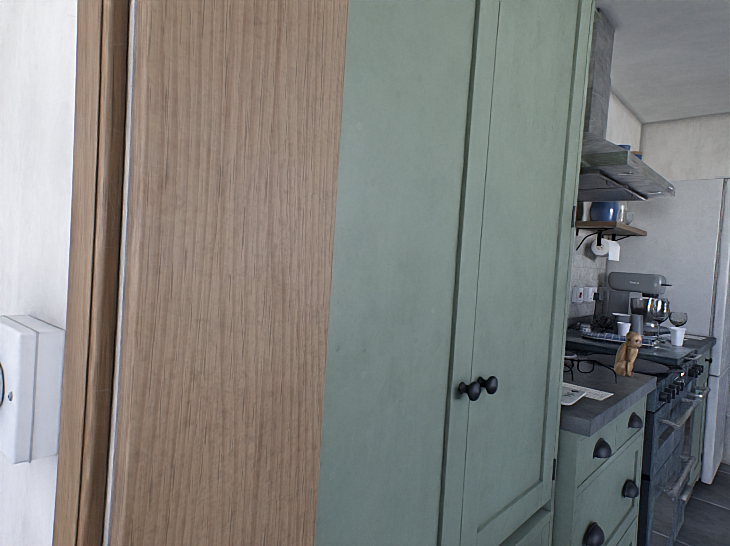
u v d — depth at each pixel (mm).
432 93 685
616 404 1283
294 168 339
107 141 266
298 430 359
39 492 360
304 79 340
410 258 674
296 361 353
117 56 267
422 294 703
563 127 1064
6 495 416
